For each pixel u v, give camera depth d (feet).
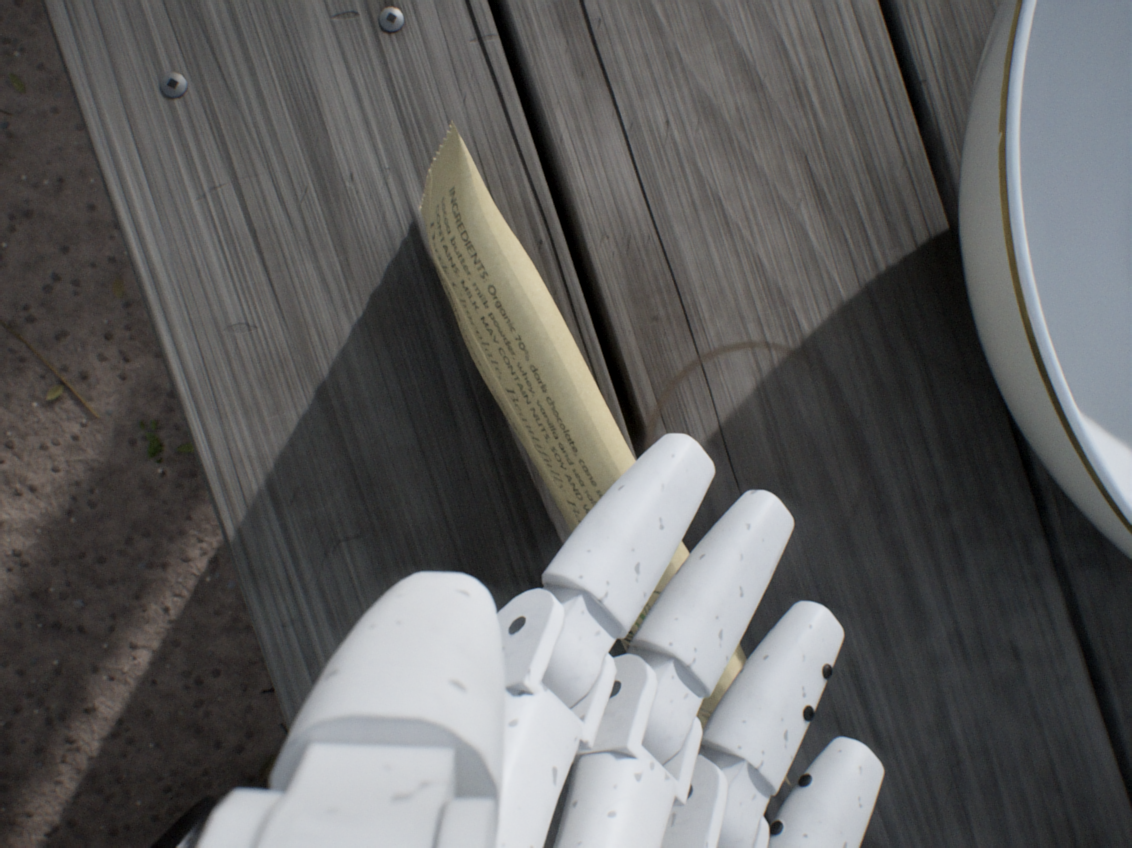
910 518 0.913
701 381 0.882
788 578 0.891
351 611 0.827
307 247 0.829
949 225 0.950
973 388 0.927
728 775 0.455
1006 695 0.924
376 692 0.189
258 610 0.814
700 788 0.448
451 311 0.847
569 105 0.868
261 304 0.821
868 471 0.907
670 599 0.459
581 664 0.397
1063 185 0.894
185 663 3.280
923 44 0.928
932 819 0.909
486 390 0.851
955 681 0.916
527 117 0.912
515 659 0.383
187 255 0.812
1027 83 0.826
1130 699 0.947
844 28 0.914
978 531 0.924
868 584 0.904
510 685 0.372
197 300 0.813
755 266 0.894
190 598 3.288
